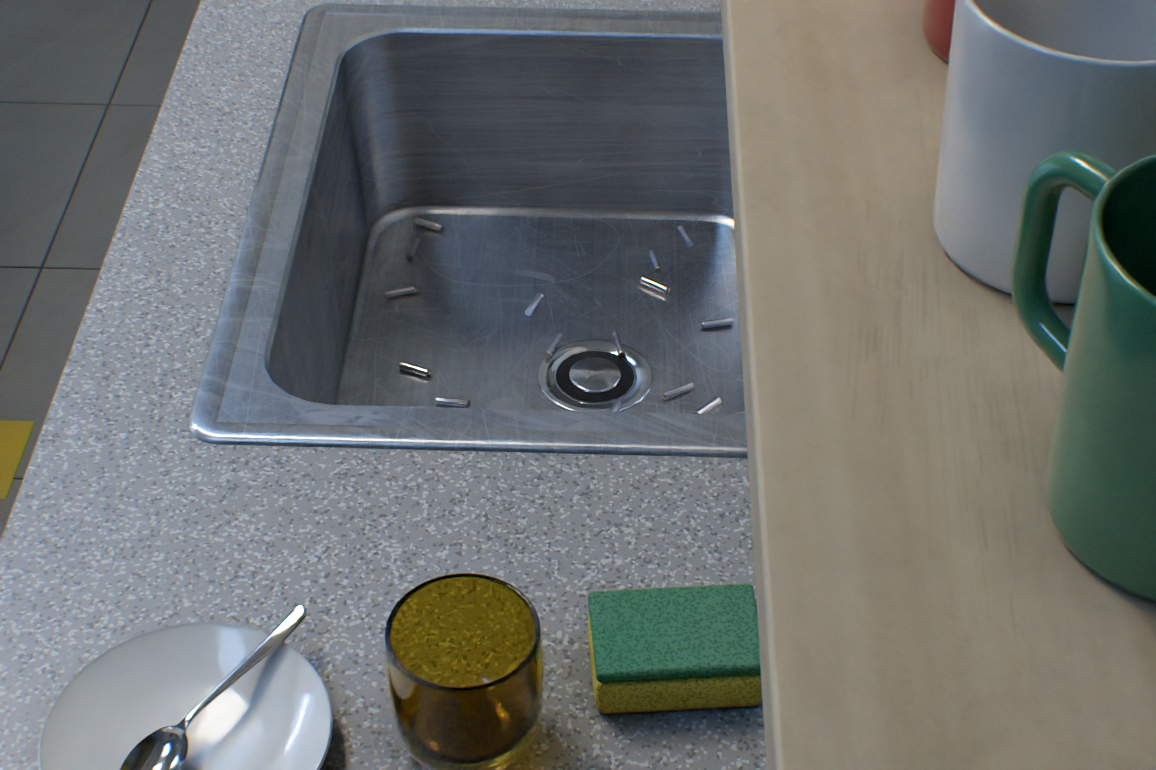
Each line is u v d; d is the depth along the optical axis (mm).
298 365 1274
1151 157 455
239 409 1143
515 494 1092
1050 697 443
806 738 433
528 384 1426
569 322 1484
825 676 447
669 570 1046
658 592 985
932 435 513
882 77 656
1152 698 443
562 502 1087
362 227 1540
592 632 965
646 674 944
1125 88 501
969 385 529
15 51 3210
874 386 529
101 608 1020
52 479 1097
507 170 1574
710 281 1527
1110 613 463
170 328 1206
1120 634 458
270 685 966
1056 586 470
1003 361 538
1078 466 460
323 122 1393
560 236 1572
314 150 1362
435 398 1412
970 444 510
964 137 541
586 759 945
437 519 1075
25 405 2509
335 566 1046
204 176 1338
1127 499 448
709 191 1582
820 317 552
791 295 560
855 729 435
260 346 1189
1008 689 444
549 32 1497
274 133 1375
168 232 1286
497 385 1425
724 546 1061
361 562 1048
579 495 1091
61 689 976
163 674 972
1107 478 450
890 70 660
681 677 948
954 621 461
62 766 920
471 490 1094
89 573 1040
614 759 945
